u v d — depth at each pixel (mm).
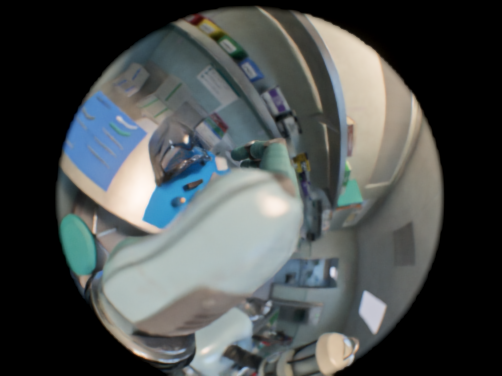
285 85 402
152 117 298
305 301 2207
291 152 647
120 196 222
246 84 284
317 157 824
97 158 122
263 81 403
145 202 309
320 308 1696
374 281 845
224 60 188
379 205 1146
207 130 512
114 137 172
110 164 179
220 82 416
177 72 300
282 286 2840
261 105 362
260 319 2202
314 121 561
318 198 1392
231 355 94
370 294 770
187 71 314
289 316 1962
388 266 604
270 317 1013
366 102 267
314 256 2827
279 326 2022
